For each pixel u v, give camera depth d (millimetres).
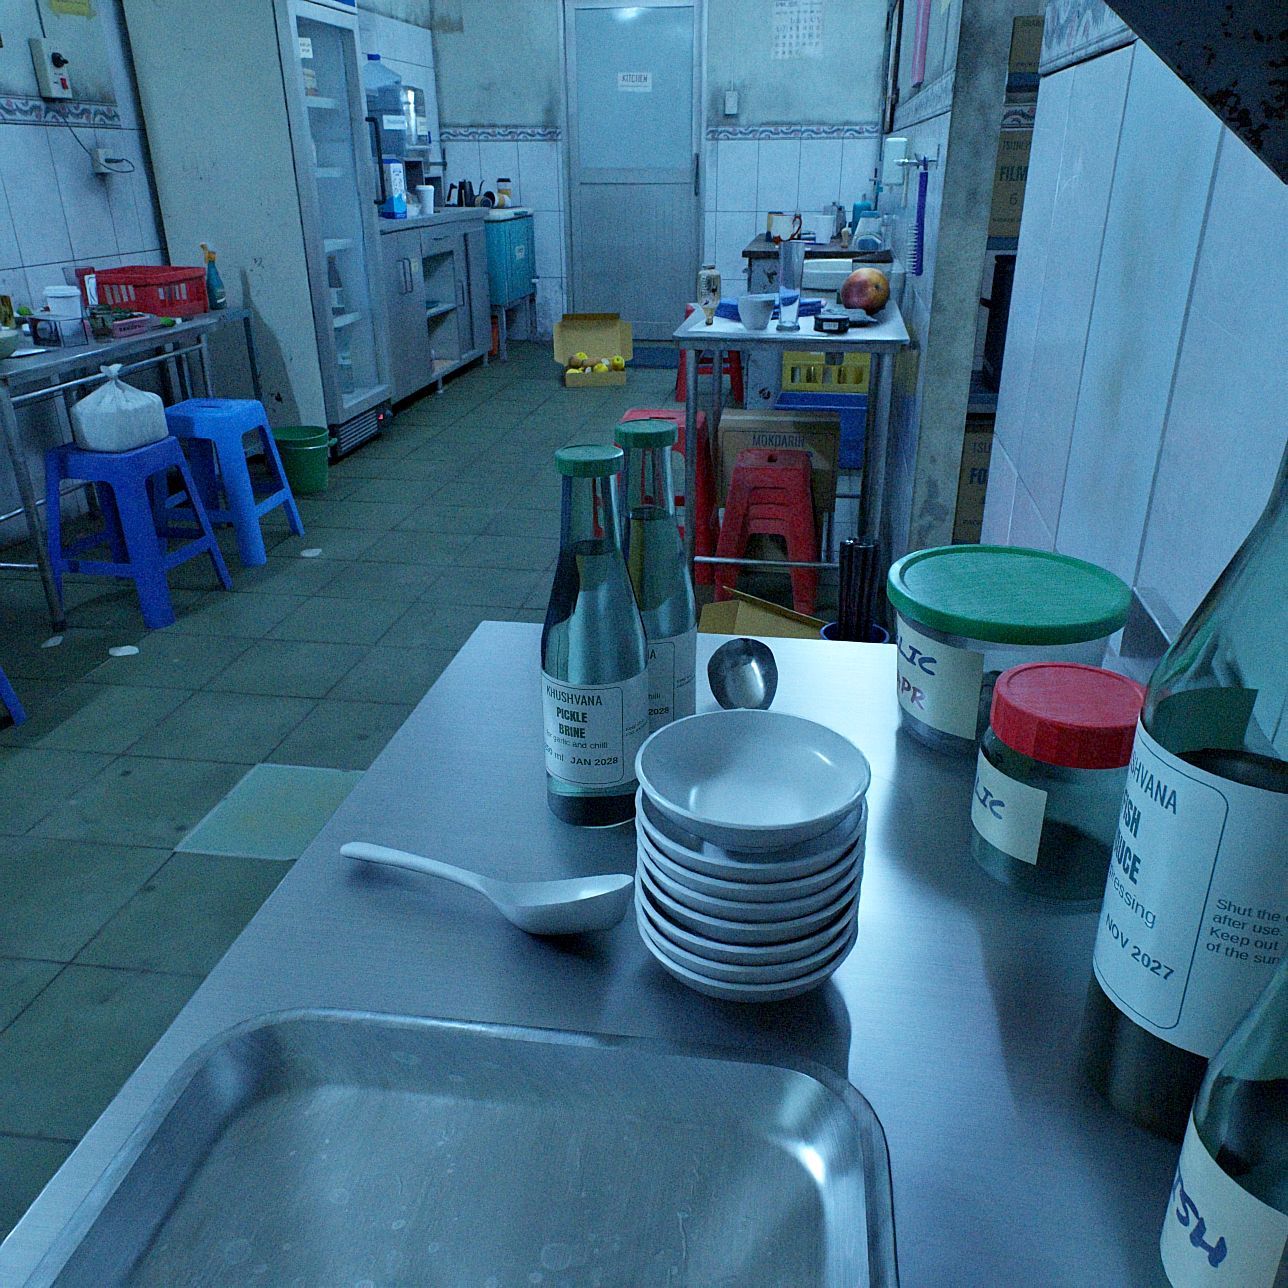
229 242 4081
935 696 603
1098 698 481
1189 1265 295
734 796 432
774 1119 377
